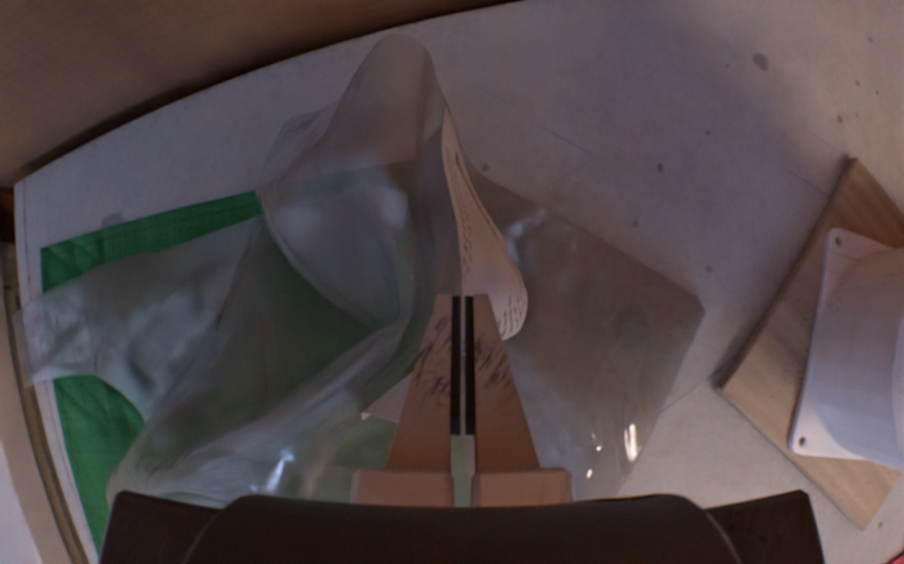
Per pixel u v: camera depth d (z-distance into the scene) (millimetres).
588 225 263
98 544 265
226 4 224
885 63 259
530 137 267
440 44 273
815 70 262
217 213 272
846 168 255
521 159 267
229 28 246
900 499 240
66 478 270
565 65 269
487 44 272
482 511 51
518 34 271
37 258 280
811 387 237
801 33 263
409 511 51
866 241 240
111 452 267
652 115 265
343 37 294
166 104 302
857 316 205
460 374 108
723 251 259
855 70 260
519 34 271
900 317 170
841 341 214
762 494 249
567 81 268
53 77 215
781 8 265
